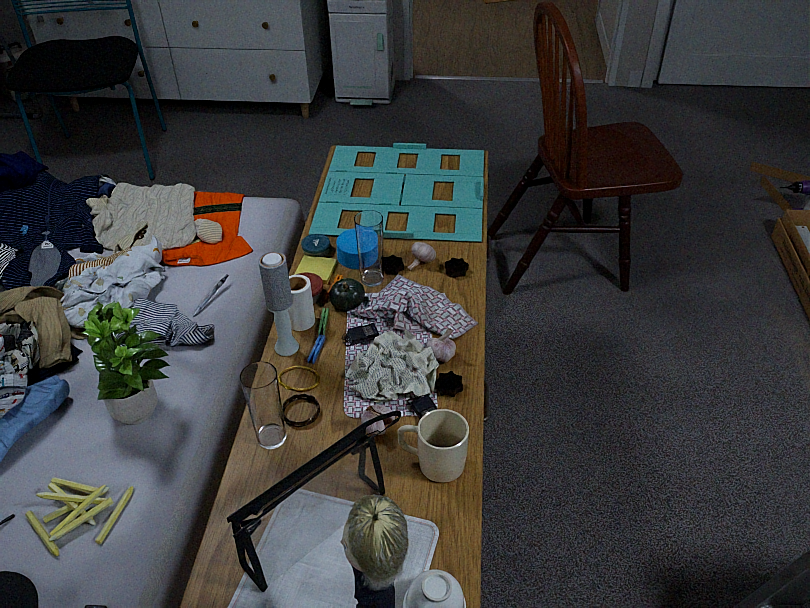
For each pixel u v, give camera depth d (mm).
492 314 2621
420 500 1197
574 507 2034
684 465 2132
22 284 1845
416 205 1812
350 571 1105
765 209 3073
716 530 1976
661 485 2083
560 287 2724
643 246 2899
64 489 1412
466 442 1178
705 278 2749
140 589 1261
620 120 3656
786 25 3676
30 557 1308
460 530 1156
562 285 2732
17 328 1636
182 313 1779
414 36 4470
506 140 3527
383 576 785
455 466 1191
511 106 3783
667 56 3823
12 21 4008
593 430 2231
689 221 3018
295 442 1288
